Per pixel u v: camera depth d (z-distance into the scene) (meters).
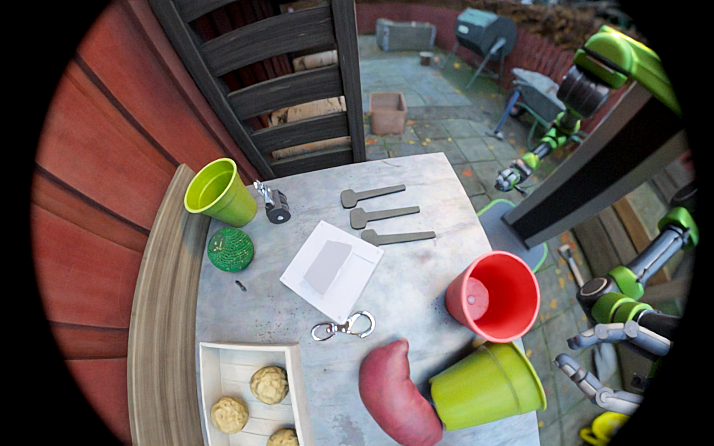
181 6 0.159
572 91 0.261
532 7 1.311
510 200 1.263
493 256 0.191
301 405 0.172
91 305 0.091
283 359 0.219
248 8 0.504
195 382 0.187
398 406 0.137
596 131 0.328
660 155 0.167
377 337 0.234
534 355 0.726
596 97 0.217
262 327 0.245
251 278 0.285
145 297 0.163
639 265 0.171
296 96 0.438
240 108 0.423
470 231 0.301
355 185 0.366
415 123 1.778
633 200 0.577
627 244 0.598
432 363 0.209
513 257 0.182
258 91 0.397
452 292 0.208
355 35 0.311
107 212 0.143
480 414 0.113
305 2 3.608
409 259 0.287
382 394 0.149
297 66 1.045
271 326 0.246
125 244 0.169
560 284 0.901
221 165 0.288
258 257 0.303
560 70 1.198
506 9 1.776
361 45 3.701
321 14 0.269
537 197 0.659
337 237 0.293
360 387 0.168
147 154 0.219
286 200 0.349
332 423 0.173
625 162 0.274
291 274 0.270
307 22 0.279
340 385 0.202
